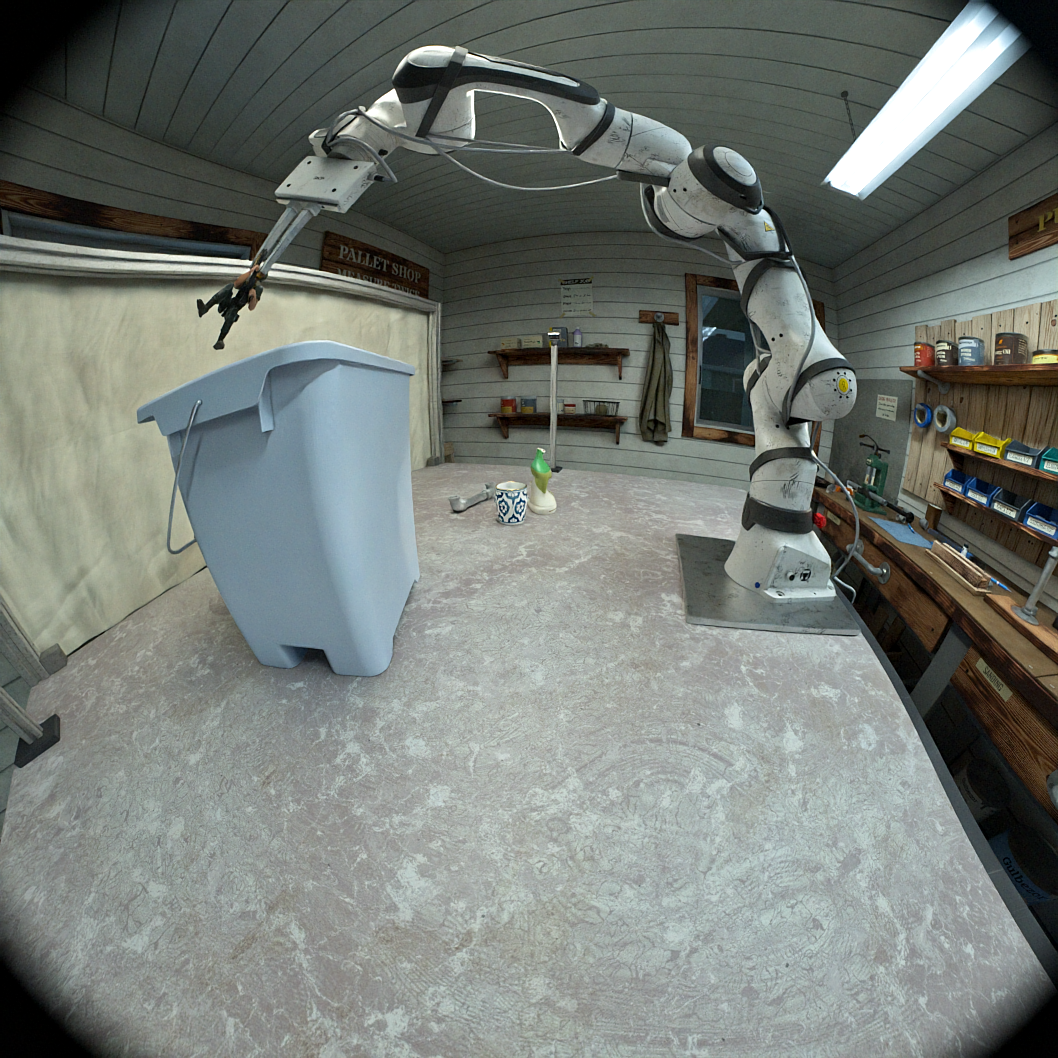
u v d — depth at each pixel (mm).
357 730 261
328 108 318
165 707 190
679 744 258
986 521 427
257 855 107
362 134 168
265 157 406
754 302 346
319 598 279
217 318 407
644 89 377
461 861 159
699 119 463
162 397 148
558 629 429
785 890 97
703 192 243
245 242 630
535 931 108
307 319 675
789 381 341
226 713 227
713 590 484
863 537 781
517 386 2279
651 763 242
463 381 2371
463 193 1170
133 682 190
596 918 116
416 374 1214
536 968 79
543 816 201
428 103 146
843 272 1109
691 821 182
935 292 456
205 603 401
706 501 962
